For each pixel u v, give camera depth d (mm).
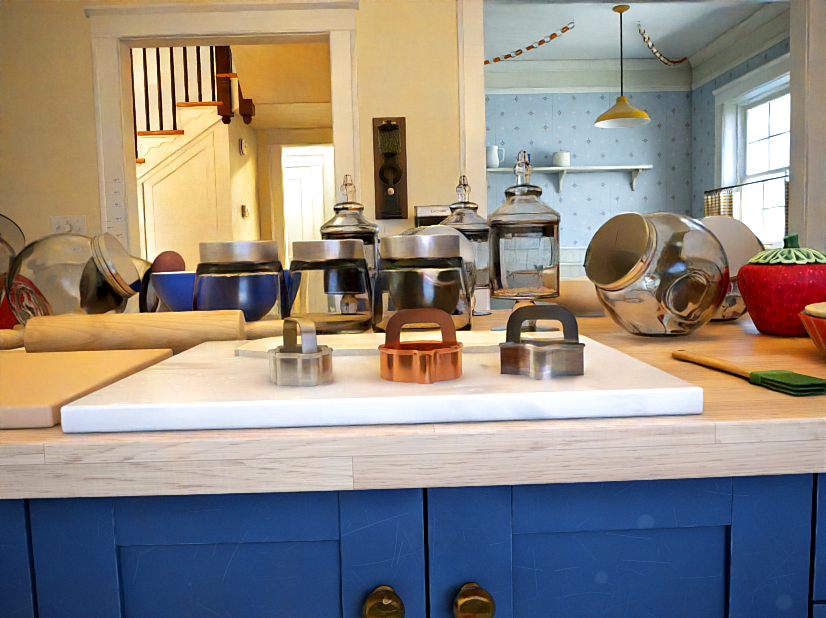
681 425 454
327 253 984
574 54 5718
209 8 2939
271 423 469
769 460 457
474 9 2970
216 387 522
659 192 6029
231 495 544
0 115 2987
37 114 2990
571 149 5983
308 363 514
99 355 733
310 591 560
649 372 536
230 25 2955
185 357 688
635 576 564
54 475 448
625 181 6015
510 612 556
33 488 449
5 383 573
